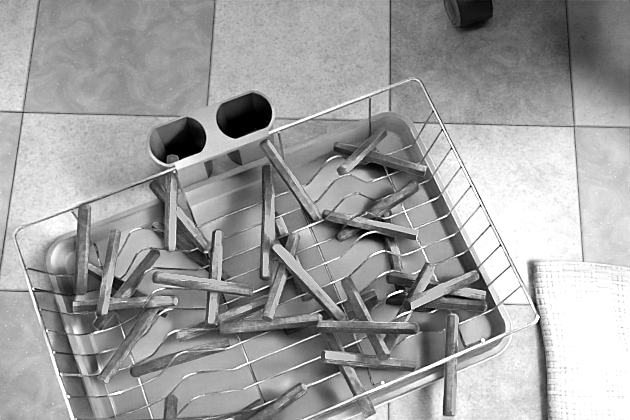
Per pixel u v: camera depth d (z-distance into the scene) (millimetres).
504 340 1042
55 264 1074
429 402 1037
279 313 1068
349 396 1037
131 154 1134
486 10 1156
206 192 1107
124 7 1202
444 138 1142
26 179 1123
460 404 1037
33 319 1067
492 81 1168
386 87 1055
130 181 1123
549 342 1050
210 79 1168
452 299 1044
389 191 1117
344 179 1122
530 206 1114
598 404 1029
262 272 1035
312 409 1032
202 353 1037
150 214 1098
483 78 1170
